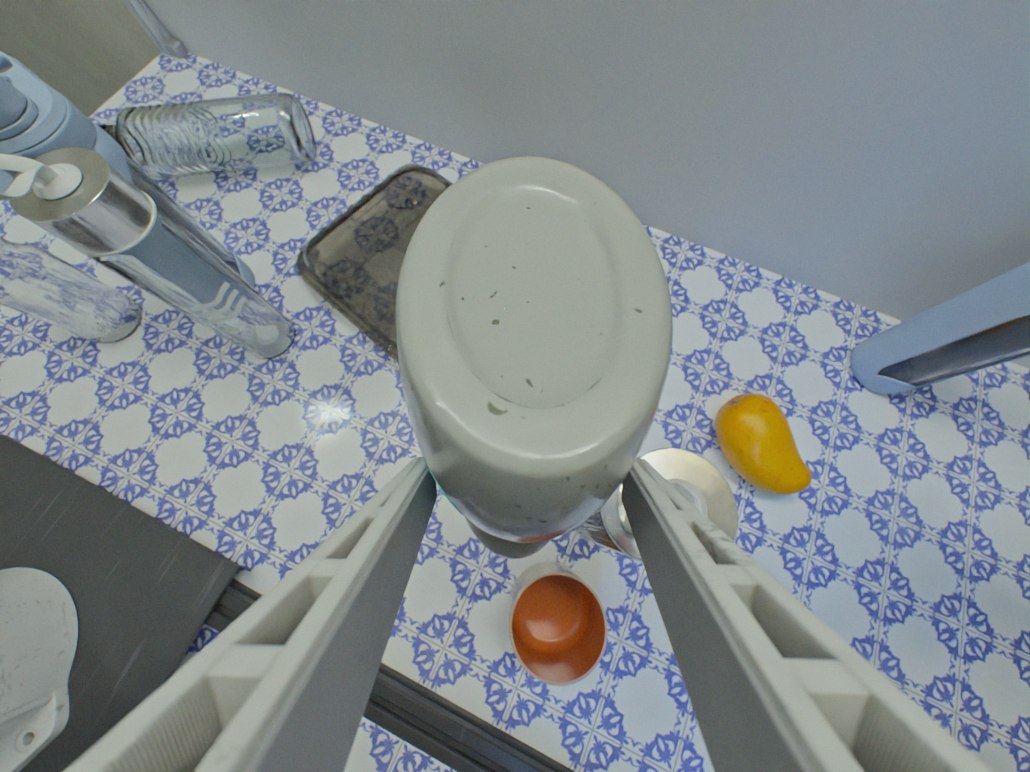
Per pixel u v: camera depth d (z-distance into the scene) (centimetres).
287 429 43.9
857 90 32.0
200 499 41.4
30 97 27.7
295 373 46.0
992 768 35.3
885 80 30.8
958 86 29.4
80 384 45.1
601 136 45.2
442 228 6.7
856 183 38.1
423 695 35.2
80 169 25.2
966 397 46.5
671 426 44.8
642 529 7.6
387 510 7.0
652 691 36.7
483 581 39.4
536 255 6.8
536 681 36.7
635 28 34.8
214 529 40.4
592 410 5.2
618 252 6.6
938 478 43.4
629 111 41.3
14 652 30.4
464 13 39.8
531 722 35.7
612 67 38.3
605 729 35.7
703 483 19.6
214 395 45.0
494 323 6.1
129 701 32.7
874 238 42.0
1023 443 44.9
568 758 34.9
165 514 40.8
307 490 41.8
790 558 40.5
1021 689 37.2
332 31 48.2
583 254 6.8
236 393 45.1
